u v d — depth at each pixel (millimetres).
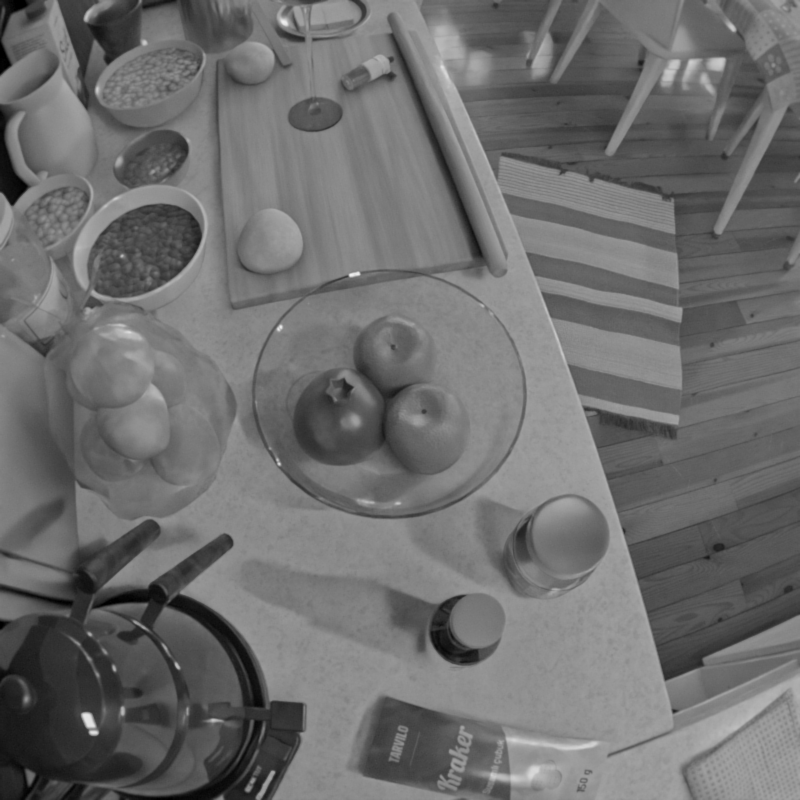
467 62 2218
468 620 388
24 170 639
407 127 775
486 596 394
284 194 721
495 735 479
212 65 858
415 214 714
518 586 543
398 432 541
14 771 446
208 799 454
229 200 716
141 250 640
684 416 1643
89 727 294
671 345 1725
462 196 709
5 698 270
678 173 2027
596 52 2306
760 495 1555
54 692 295
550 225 1882
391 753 480
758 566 1474
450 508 597
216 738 425
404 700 523
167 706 362
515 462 618
